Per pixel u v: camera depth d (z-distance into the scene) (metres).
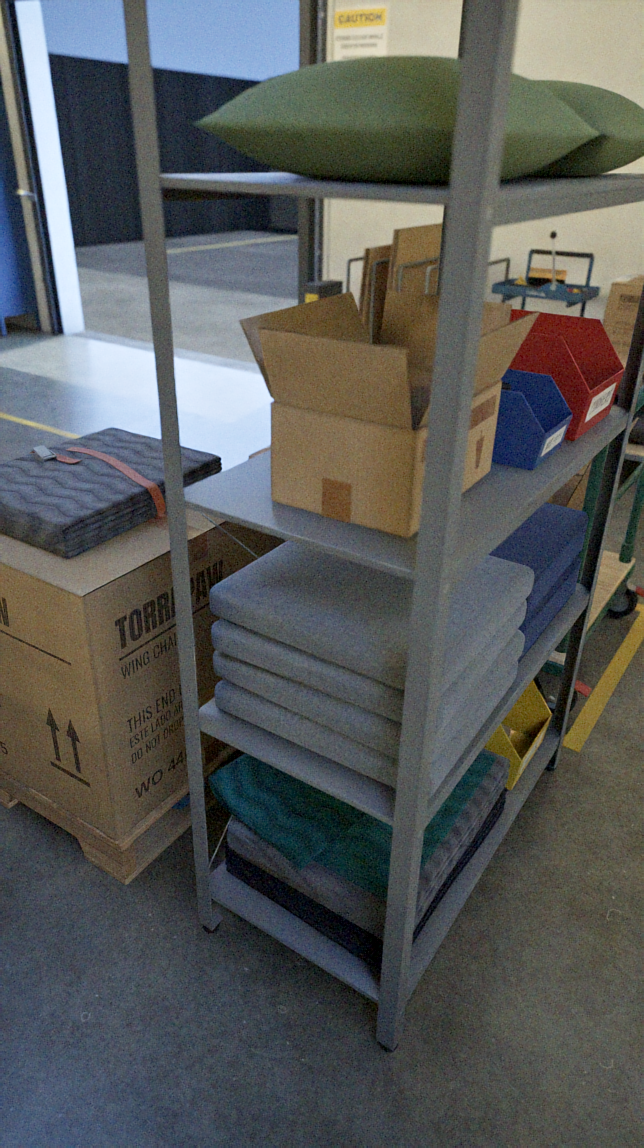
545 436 1.273
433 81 0.837
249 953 1.593
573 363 1.390
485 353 1.047
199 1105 1.348
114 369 5.645
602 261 4.094
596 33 3.745
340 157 0.909
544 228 4.187
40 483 1.642
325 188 0.849
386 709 1.174
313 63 4.501
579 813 1.949
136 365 5.763
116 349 6.186
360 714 1.215
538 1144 1.311
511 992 1.535
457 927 1.657
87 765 1.624
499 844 1.855
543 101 0.949
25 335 6.525
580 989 1.546
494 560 1.396
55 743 1.664
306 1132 1.316
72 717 1.579
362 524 1.098
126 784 1.651
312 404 1.058
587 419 1.459
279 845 1.470
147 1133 1.311
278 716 1.317
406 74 0.855
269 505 1.156
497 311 1.207
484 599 1.273
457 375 0.844
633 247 3.992
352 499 1.089
